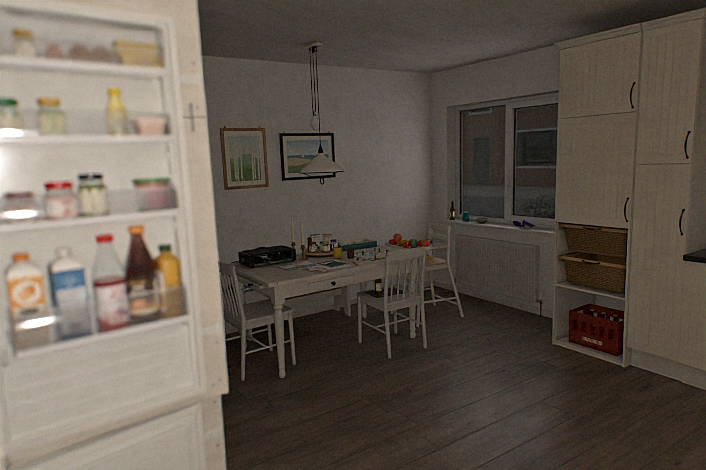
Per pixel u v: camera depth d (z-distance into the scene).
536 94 4.918
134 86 1.394
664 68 3.371
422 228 6.136
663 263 3.512
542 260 4.986
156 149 1.444
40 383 1.333
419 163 5.999
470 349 4.251
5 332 1.278
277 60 4.799
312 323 5.057
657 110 3.432
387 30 3.798
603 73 3.682
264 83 4.812
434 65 5.412
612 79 3.634
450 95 5.735
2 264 1.260
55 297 1.252
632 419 3.103
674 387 3.492
